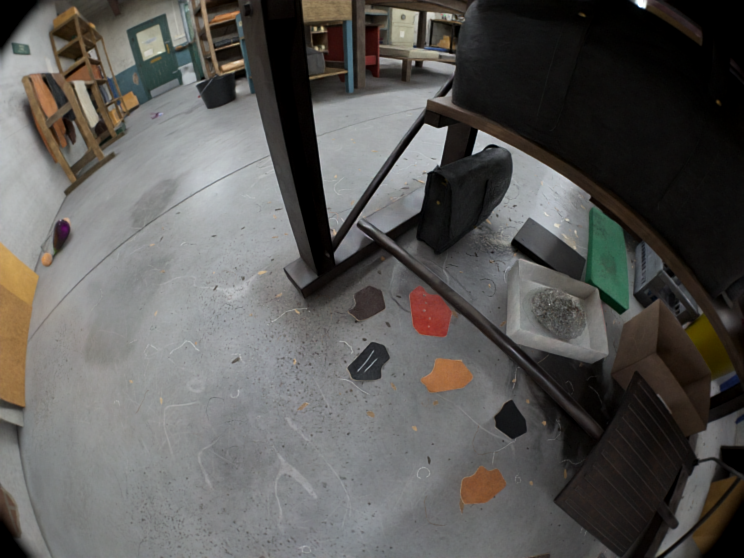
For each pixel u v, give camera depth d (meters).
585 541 0.170
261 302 0.458
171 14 2.314
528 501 0.248
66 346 0.362
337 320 0.438
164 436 0.300
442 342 0.413
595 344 0.373
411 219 0.526
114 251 0.557
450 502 0.266
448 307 0.446
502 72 0.204
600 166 0.189
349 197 0.636
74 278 0.499
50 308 0.425
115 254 0.549
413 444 0.321
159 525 0.200
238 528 0.232
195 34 1.635
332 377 0.381
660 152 0.112
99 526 0.142
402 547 0.228
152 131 1.354
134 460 0.260
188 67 3.185
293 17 0.137
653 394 0.208
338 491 0.281
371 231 0.445
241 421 0.333
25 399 0.226
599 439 0.220
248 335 0.419
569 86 0.155
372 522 0.254
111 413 0.300
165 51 2.989
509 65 0.190
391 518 0.257
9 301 0.280
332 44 1.317
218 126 1.089
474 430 0.327
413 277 0.490
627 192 0.176
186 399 0.344
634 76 0.090
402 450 0.316
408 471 0.298
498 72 0.208
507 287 0.476
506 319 0.434
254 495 0.268
